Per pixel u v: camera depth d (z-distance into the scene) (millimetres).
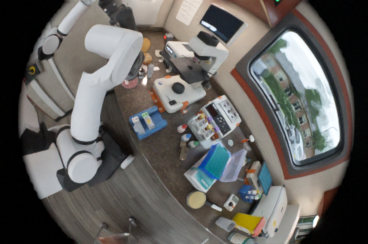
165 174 363
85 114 123
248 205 431
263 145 562
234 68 531
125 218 657
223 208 376
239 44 434
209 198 381
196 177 343
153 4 428
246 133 629
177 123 479
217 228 307
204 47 252
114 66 121
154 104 468
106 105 1136
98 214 508
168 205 959
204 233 865
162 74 566
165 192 1029
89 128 135
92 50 113
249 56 423
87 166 118
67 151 92
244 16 307
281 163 460
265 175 465
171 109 444
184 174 391
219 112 510
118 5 159
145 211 814
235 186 460
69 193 407
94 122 145
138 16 475
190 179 365
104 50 116
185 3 475
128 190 862
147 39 507
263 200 417
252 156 611
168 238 688
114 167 792
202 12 455
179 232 789
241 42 418
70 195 403
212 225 312
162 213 877
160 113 463
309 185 237
